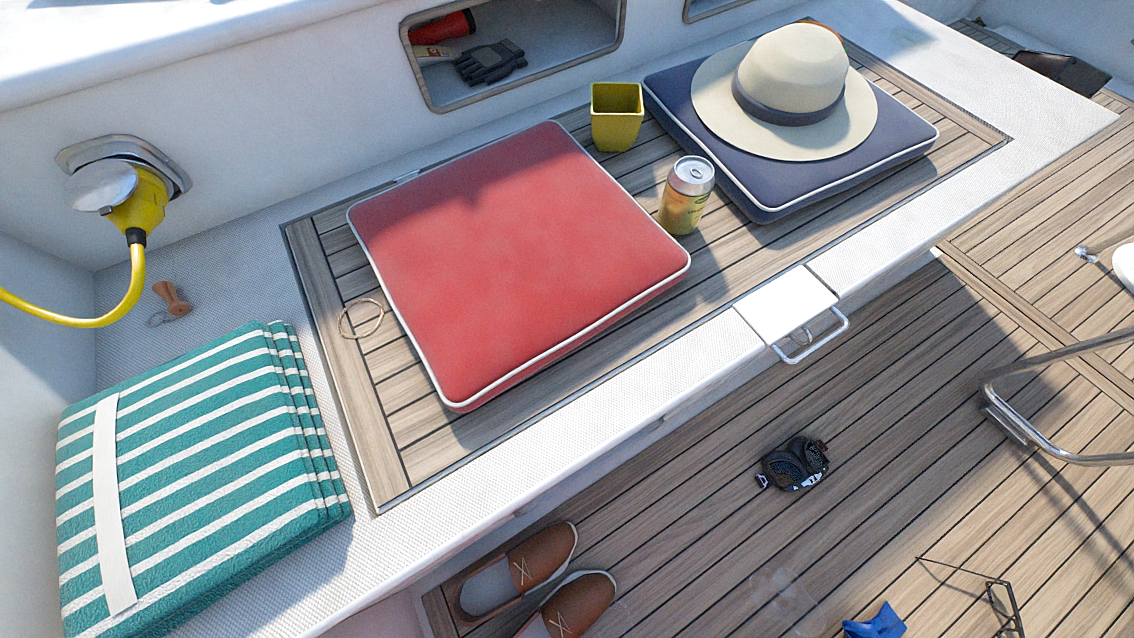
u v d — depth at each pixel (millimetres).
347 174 670
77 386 482
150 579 356
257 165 586
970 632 713
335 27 506
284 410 438
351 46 531
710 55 748
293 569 408
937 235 604
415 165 683
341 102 579
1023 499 813
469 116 704
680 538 787
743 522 799
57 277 530
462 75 736
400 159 690
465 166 606
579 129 721
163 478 391
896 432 878
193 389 437
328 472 431
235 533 376
